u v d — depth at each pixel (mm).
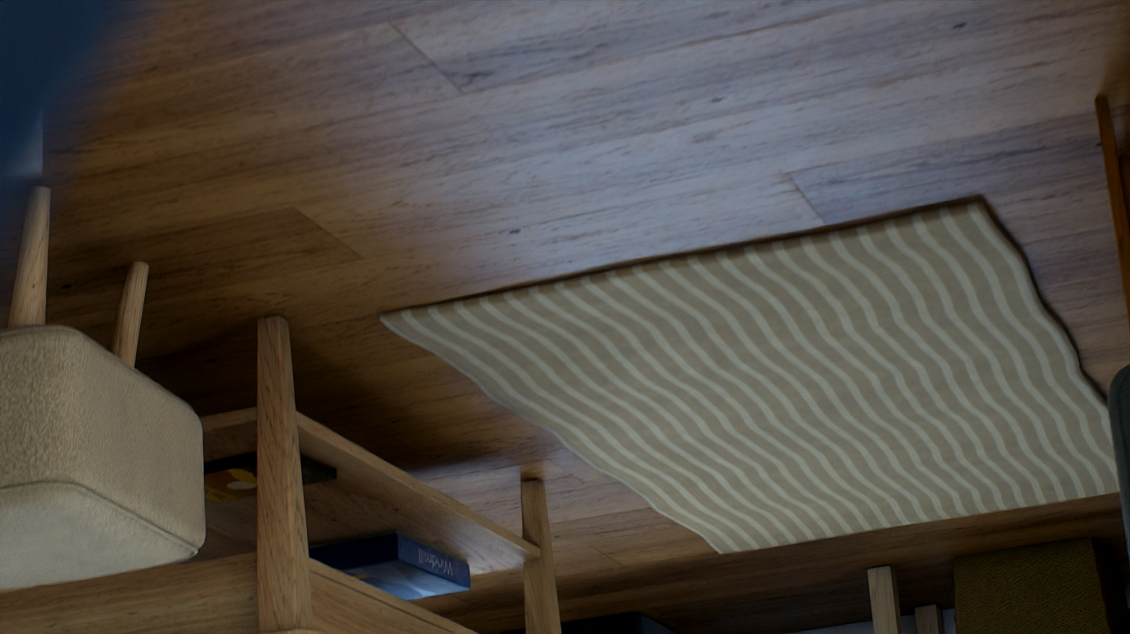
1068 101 2685
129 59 2411
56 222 2791
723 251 3036
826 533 4419
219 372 3339
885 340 3408
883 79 2593
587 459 3842
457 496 4030
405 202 2816
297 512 3062
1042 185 2916
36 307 2663
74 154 2616
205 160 2658
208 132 2590
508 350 3314
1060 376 3618
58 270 2933
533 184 2794
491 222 2895
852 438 3862
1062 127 2753
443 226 2895
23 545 2698
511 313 3170
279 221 2841
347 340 3254
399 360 3349
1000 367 3563
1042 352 3501
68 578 2848
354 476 3381
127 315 2897
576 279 3087
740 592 4871
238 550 3717
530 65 2495
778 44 2492
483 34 2420
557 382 3467
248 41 2394
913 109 2674
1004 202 2960
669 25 2432
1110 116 2673
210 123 2569
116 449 2639
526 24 2406
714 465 3943
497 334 3249
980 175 2871
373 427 3632
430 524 3656
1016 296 3259
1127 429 3089
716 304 3211
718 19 2428
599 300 3149
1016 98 2666
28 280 2665
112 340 2886
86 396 2586
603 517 4231
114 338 2886
